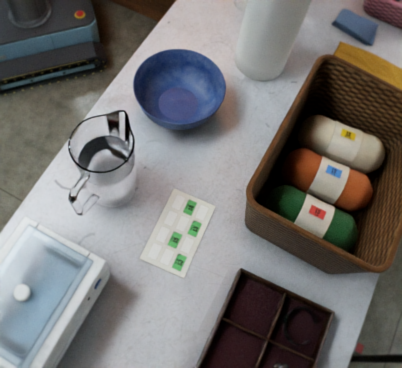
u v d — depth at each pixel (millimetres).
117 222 743
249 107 865
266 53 813
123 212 751
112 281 701
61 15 1794
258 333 680
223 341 671
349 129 772
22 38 1728
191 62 843
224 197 780
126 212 752
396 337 1594
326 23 986
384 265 582
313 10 1000
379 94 740
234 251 740
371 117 789
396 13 963
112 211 750
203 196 777
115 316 678
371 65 943
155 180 782
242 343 672
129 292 696
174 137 822
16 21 1744
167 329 677
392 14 972
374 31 981
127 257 720
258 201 775
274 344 666
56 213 739
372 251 651
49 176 766
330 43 960
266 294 708
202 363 654
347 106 798
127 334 669
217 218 762
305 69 920
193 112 842
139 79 807
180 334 676
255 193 696
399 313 1634
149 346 664
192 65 848
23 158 1765
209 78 844
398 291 1671
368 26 981
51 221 733
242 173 803
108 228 737
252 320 688
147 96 833
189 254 729
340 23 968
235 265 730
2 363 540
